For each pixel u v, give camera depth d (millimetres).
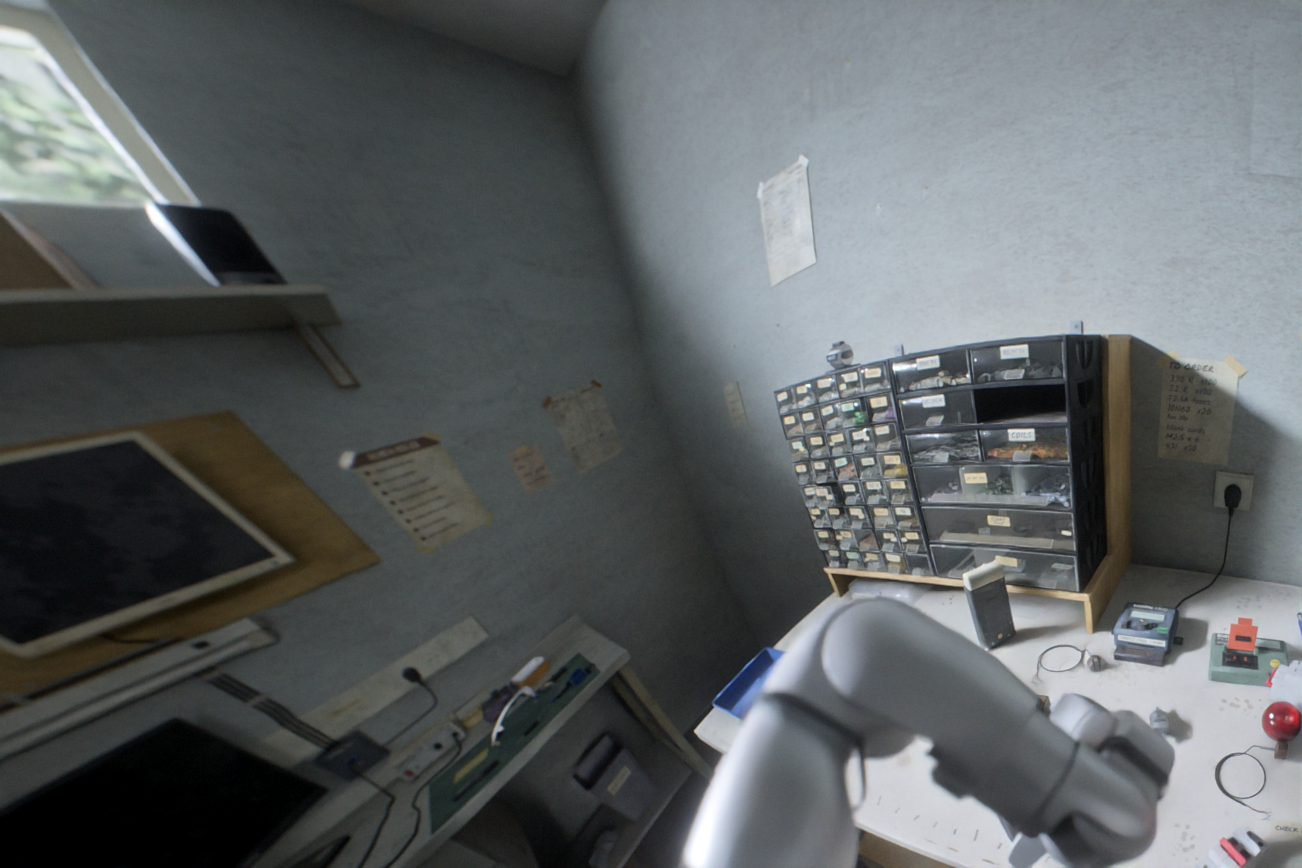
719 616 1466
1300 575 969
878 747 176
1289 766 589
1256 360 699
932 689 172
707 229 510
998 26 287
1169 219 554
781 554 1280
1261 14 252
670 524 1120
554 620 659
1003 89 382
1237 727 644
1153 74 358
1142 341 715
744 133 357
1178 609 878
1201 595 921
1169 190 516
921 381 568
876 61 307
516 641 524
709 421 942
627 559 942
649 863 865
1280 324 646
